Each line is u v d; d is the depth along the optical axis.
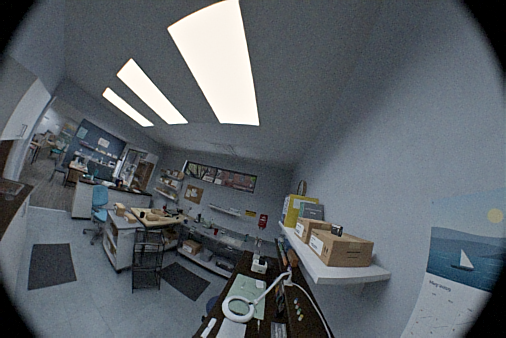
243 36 0.423
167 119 1.559
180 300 0.809
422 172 0.109
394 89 0.176
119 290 0.445
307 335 0.148
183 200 2.761
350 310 0.149
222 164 2.908
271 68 0.615
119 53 0.388
